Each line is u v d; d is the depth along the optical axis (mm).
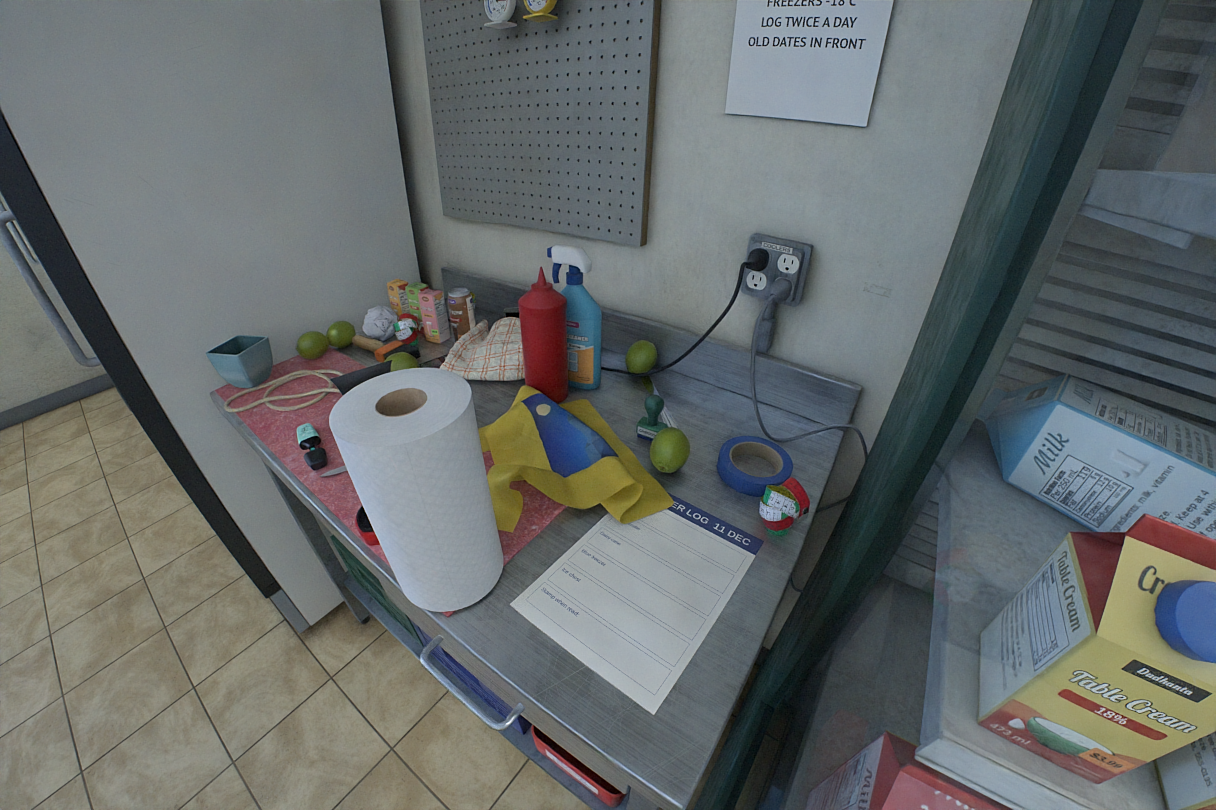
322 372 855
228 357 733
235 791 876
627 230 813
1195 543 134
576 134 771
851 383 723
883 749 297
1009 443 360
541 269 686
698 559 525
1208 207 128
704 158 695
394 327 943
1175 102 273
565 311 720
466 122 894
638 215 786
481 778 972
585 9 645
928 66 472
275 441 667
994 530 316
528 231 980
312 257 924
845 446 794
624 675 405
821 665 843
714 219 738
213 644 1170
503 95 812
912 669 527
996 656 208
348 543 527
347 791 914
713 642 438
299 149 813
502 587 484
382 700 1106
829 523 891
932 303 537
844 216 620
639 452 694
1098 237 344
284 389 800
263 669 1131
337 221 942
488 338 927
